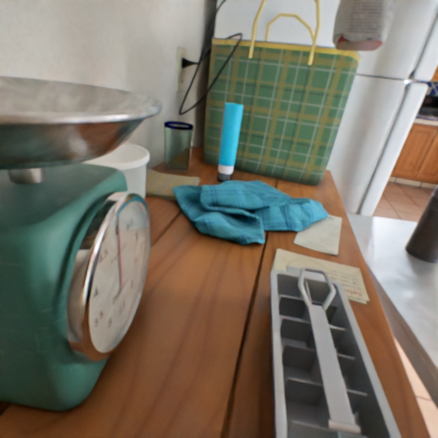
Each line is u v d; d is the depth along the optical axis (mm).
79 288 173
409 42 811
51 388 202
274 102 704
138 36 601
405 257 771
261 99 710
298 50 641
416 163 3914
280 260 430
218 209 514
